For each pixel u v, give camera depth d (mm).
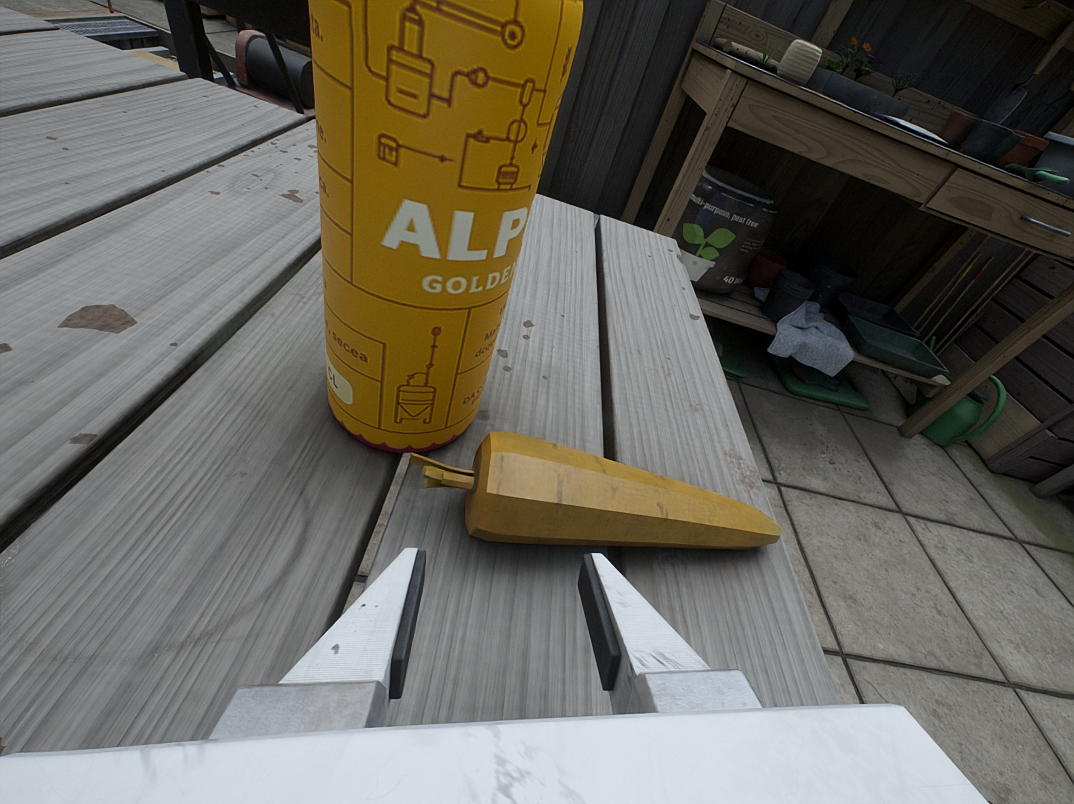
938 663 1049
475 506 129
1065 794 920
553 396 205
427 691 111
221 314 178
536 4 82
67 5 2216
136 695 96
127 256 184
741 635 149
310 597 118
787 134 1089
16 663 94
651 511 145
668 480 159
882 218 1774
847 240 1832
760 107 1053
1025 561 1435
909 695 965
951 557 1337
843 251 1861
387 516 889
